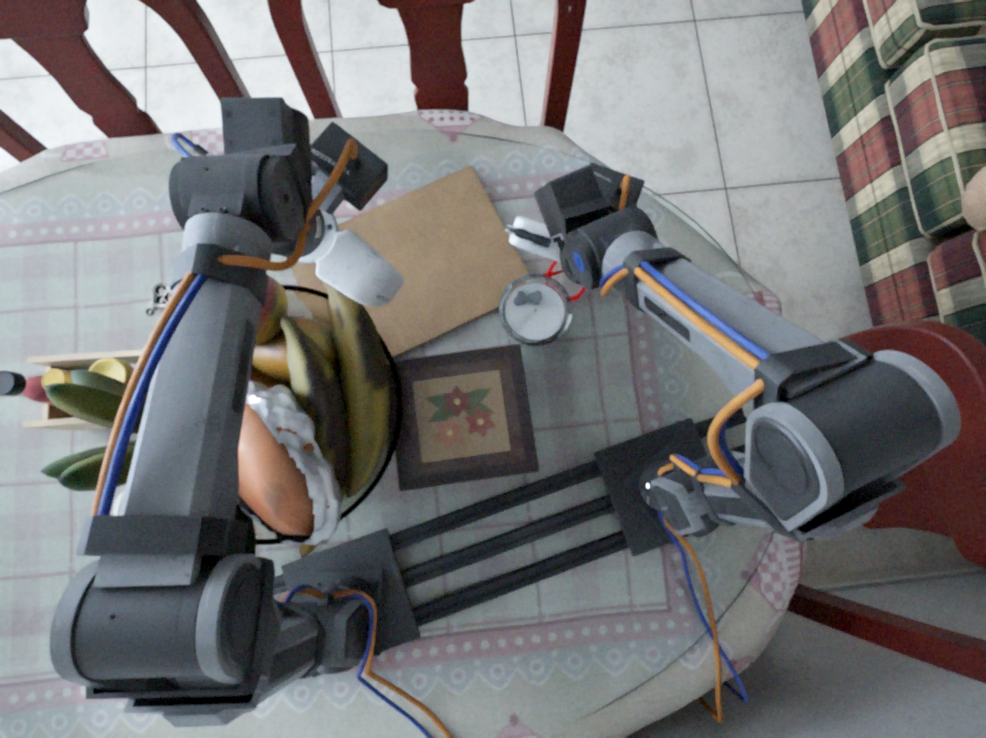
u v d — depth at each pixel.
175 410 0.307
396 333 0.745
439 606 0.674
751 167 1.624
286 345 0.573
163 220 0.778
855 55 1.422
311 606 0.542
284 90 1.649
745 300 0.369
